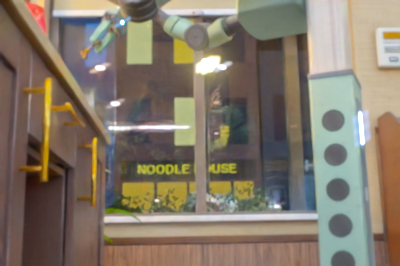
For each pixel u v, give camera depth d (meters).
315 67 1.489
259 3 1.531
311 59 1.500
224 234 2.370
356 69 2.537
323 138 1.431
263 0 1.525
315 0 1.525
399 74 2.537
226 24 1.956
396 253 2.278
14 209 0.859
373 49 2.560
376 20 2.590
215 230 2.372
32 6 1.132
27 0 2.547
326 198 1.400
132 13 1.377
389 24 2.587
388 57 2.515
